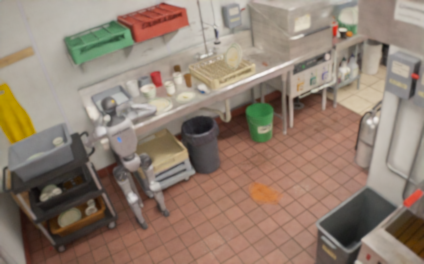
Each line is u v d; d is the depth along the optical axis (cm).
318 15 317.2
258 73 315.8
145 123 265.1
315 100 422.5
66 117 302.9
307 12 307.8
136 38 253.8
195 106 284.1
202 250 261.6
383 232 150.5
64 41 265.9
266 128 354.8
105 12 277.2
